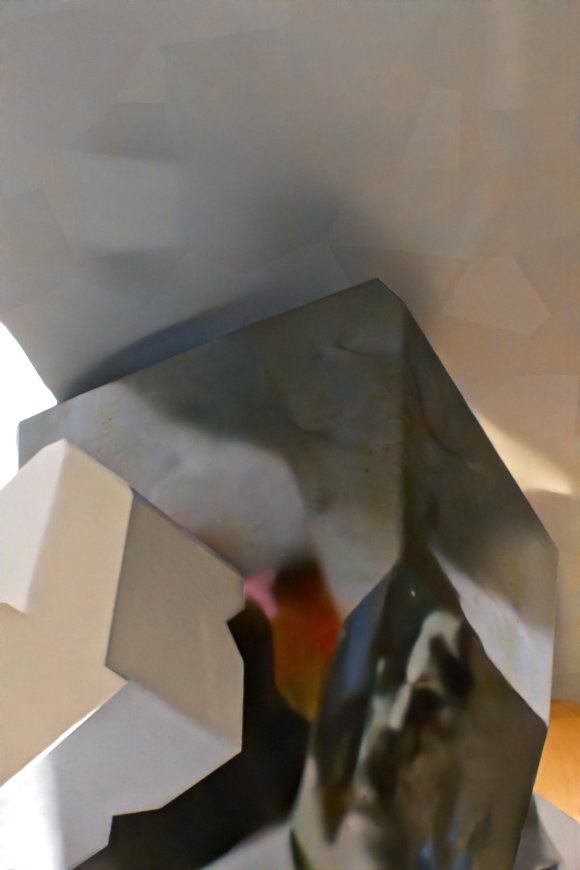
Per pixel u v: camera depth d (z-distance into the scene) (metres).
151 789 0.058
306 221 0.097
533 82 0.090
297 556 0.073
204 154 0.091
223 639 0.062
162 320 0.103
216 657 0.060
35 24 0.082
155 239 0.097
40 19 0.082
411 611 0.073
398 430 0.082
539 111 0.092
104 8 0.081
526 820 0.080
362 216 0.097
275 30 0.084
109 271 0.099
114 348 0.105
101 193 0.093
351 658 0.069
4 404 0.109
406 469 0.079
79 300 0.101
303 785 0.065
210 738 0.056
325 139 0.091
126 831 0.069
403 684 0.071
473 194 0.097
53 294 0.100
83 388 0.109
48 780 0.057
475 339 0.109
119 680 0.052
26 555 0.055
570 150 0.095
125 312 0.102
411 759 0.070
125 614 0.056
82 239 0.096
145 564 0.060
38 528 0.057
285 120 0.090
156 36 0.083
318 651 0.069
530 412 0.118
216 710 0.057
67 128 0.088
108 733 0.055
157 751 0.056
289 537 0.074
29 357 0.105
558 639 0.152
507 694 0.077
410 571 0.073
